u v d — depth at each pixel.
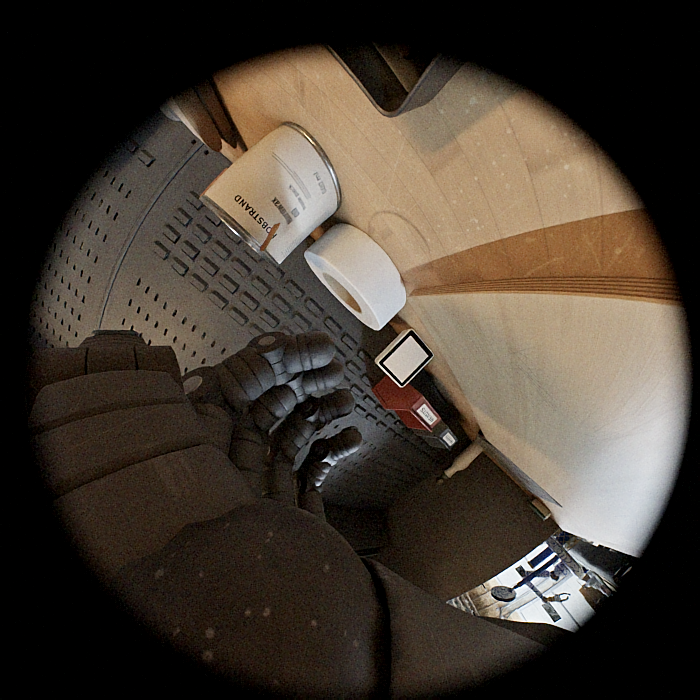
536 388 0.092
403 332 0.287
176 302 0.214
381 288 0.162
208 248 0.198
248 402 0.061
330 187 0.095
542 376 0.080
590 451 0.066
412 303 0.167
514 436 0.185
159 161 0.097
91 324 0.151
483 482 0.573
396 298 0.182
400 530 0.669
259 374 0.061
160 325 0.217
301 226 0.112
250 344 0.066
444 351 0.198
